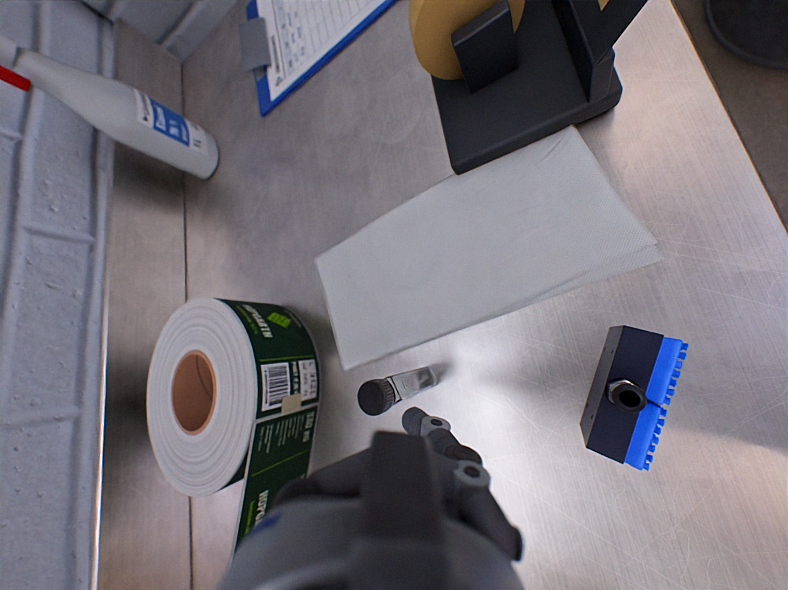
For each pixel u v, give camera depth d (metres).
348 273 0.320
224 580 0.063
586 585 0.196
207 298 0.301
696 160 0.192
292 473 0.296
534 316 0.229
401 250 0.290
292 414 0.286
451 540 0.058
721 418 0.174
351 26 0.358
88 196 0.467
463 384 0.249
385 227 0.303
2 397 0.349
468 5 0.200
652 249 0.197
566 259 0.219
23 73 0.322
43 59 0.333
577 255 0.216
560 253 0.222
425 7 0.197
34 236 0.404
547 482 0.213
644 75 0.211
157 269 0.455
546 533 0.210
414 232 0.285
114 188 0.433
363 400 0.189
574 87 0.213
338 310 0.319
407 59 0.316
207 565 0.385
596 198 0.214
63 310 0.410
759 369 0.169
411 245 0.286
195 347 0.302
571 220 0.221
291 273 0.367
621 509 0.191
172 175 0.513
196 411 0.323
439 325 0.262
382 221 0.306
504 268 0.241
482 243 0.252
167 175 0.505
